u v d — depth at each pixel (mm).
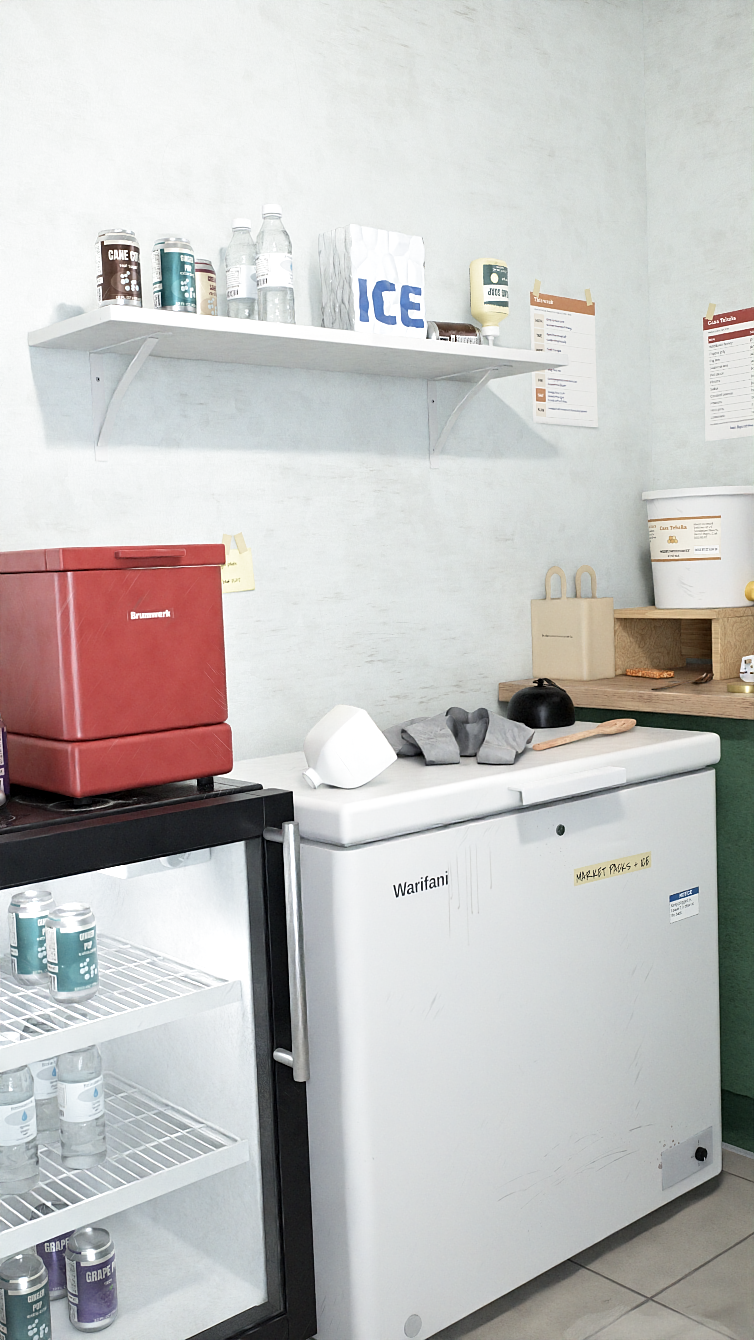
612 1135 2217
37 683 1731
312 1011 1894
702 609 2728
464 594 2775
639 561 3152
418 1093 1919
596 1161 2192
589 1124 2176
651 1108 2284
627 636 2914
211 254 2334
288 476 2463
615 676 2872
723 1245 2259
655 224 3106
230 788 1800
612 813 2184
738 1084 2508
